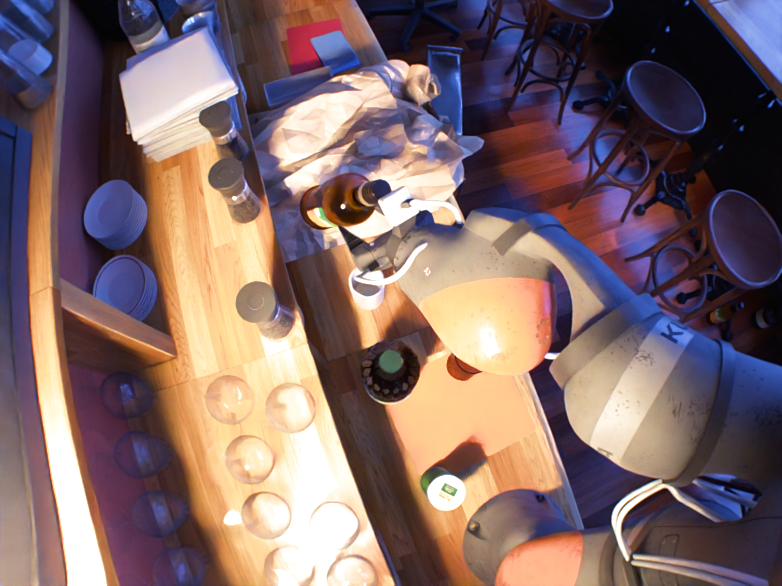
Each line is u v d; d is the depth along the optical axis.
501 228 0.425
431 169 0.953
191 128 0.784
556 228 0.421
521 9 2.707
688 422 0.280
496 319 0.413
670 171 2.326
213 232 0.779
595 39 2.603
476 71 2.494
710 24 1.810
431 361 1.001
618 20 2.419
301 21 1.321
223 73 0.674
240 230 0.780
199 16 0.823
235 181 0.660
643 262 2.146
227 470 0.658
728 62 1.797
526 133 2.361
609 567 0.399
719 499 1.769
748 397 0.274
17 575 0.276
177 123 0.757
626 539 0.407
